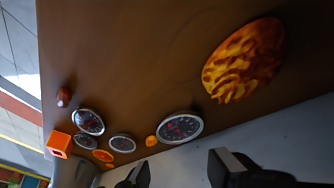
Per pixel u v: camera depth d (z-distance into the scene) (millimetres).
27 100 1236
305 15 85
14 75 991
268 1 83
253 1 84
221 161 56
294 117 136
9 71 967
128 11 102
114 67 144
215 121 180
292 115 138
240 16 91
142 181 83
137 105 186
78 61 148
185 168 231
